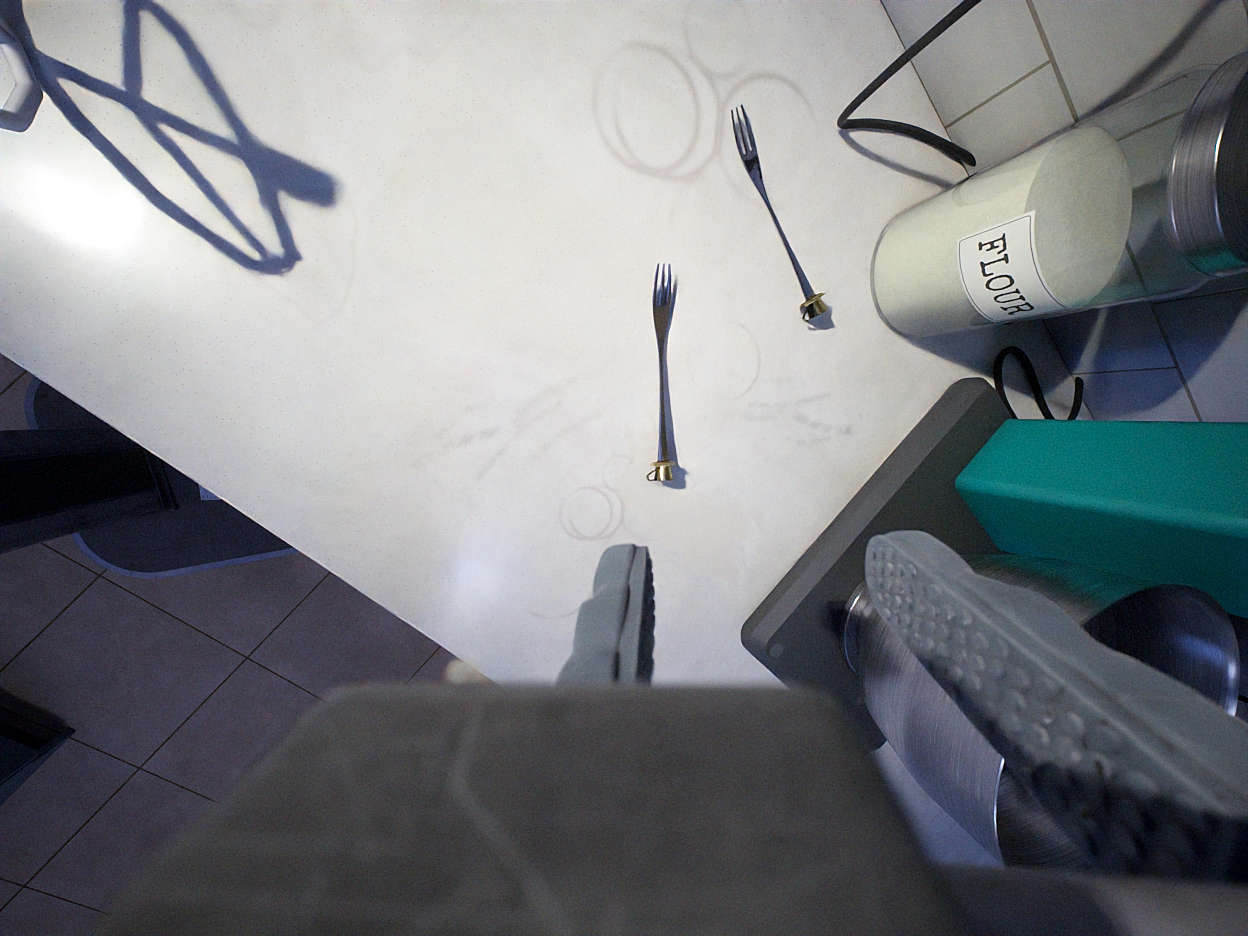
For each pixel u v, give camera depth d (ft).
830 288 1.228
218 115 0.825
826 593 1.253
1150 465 0.982
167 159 0.816
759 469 1.259
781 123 1.116
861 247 1.234
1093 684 0.186
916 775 0.964
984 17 1.028
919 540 0.322
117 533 2.627
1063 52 0.985
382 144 0.899
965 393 1.304
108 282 0.821
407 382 0.979
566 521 1.128
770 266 1.169
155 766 3.629
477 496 1.059
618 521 1.167
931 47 1.131
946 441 1.284
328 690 3.895
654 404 1.143
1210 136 0.664
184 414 0.881
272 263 0.881
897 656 0.985
